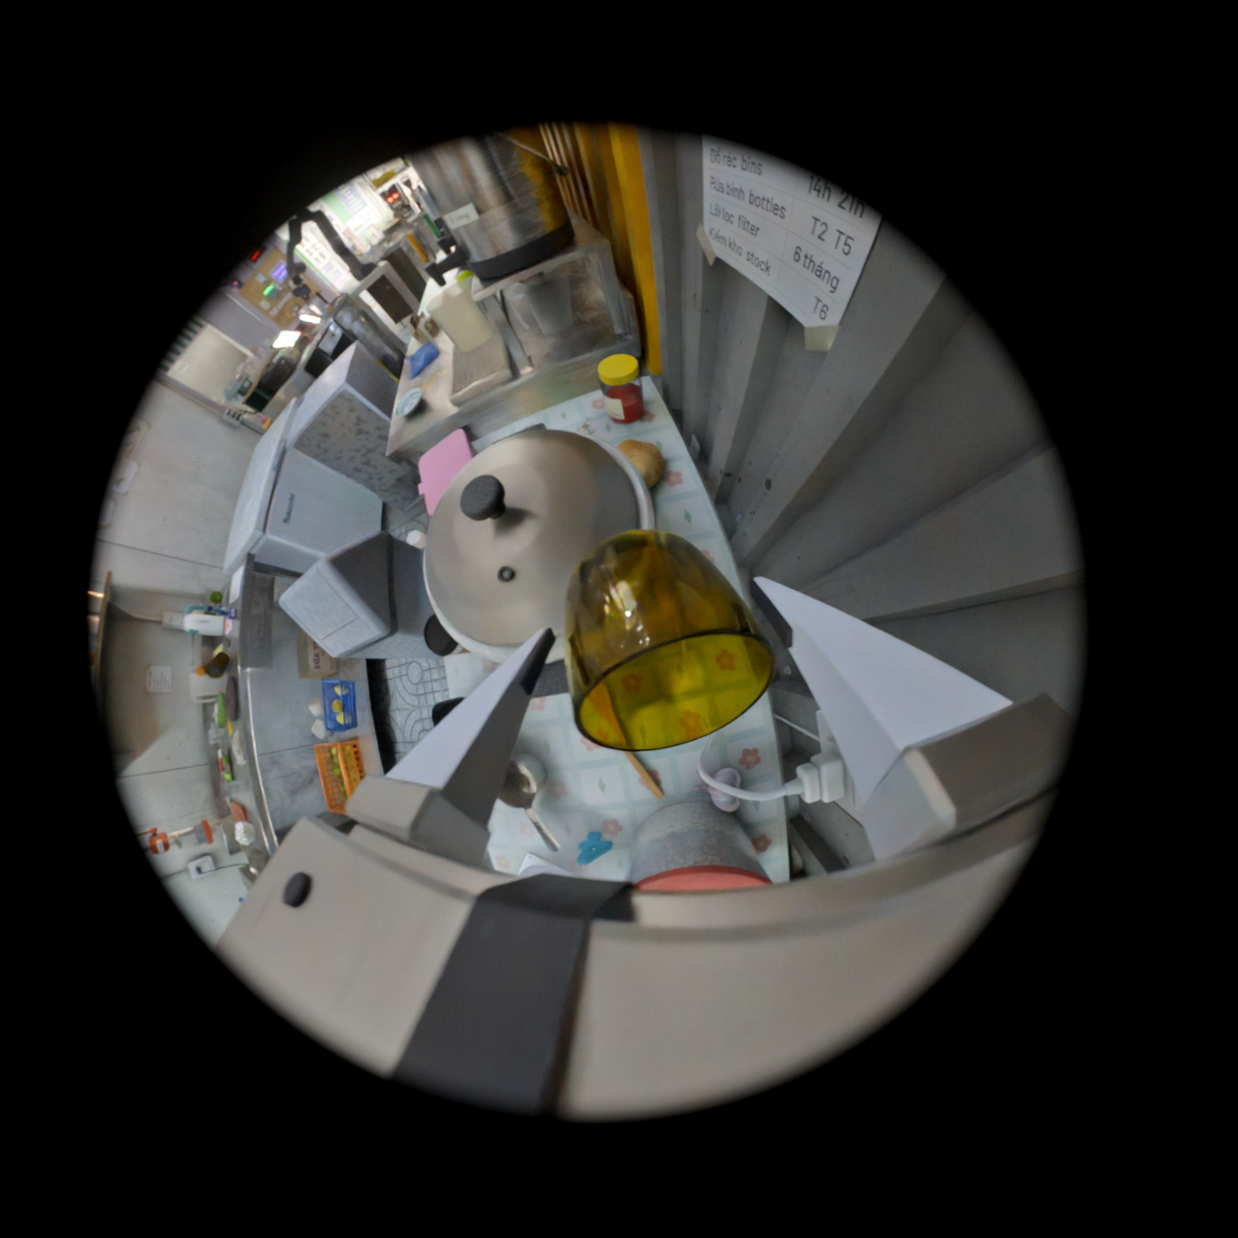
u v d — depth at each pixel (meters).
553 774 0.419
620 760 0.398
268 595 0.892
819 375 0.127
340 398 0.807
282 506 0.966
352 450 1.066
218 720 0.702
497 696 0.077
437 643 0.375
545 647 0.104
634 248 0.263
